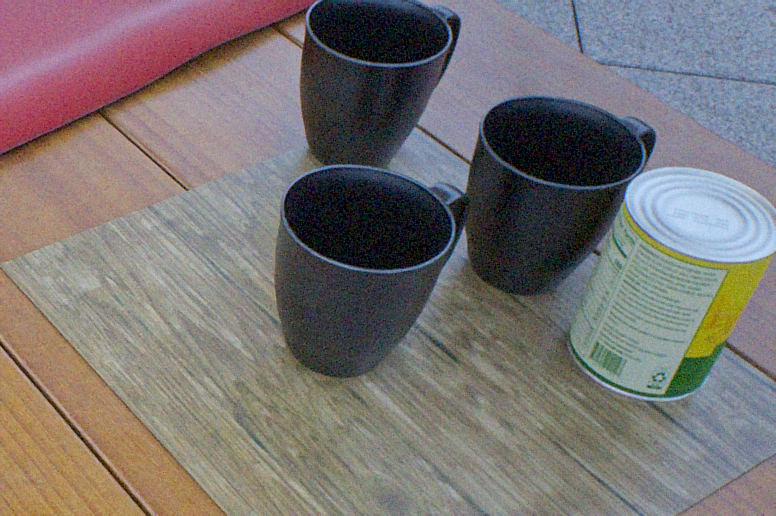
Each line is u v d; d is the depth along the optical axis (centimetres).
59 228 81.1
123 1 99.6
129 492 66.6
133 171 85.3
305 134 88.6
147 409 70.1
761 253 64.8
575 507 65.8
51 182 84.4
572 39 242.9
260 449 68.2
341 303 66.1
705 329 67.3
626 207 67.1
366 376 72.2
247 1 97.3
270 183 84.5
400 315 66.9
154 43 92.9
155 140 87.8
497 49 96.7
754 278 65.5
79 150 86.9
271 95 91.9
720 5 252.7
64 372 72.2
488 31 98.5
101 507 65.5
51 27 96.8
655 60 238.2
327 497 66.0
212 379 71.8
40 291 76.7
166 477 66.9
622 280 68.0
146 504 65.7
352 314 66.4
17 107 87.1
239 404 70.5
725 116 225.9
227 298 76.5
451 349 73.8
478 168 73.1
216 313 75.6
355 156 83.3
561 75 94.3
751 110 227.3
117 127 89.2
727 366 73.2
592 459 68.1
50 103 88.0
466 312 76.0
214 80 93.1
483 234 74.5
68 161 86.0
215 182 84.5
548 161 77.6
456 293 77.2
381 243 72.4
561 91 92.8
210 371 72.3
